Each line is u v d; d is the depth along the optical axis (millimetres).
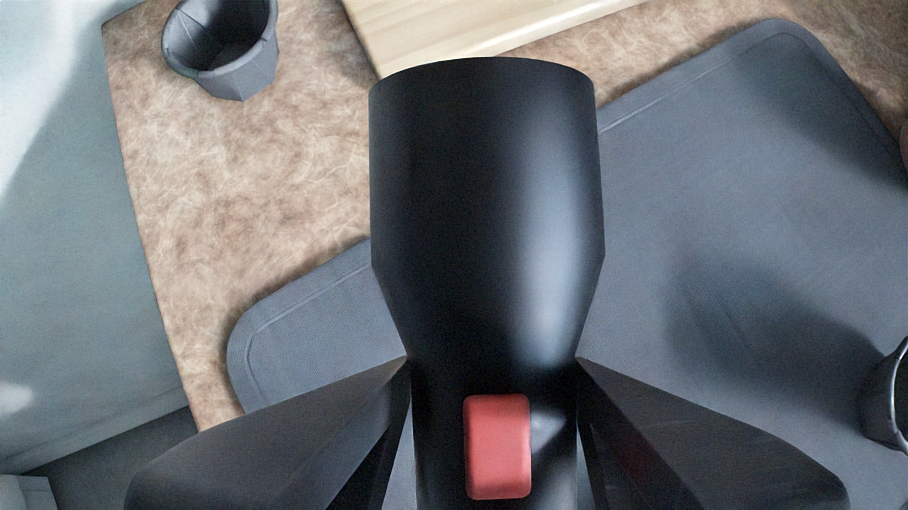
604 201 292
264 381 271
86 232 536
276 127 313
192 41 306
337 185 302
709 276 279
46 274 560
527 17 312
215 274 291
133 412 1062
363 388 117
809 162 295
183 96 321
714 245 284
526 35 314
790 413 258
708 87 309
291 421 97
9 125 371
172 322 284
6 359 670
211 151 310
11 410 822
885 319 269
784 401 260
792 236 284
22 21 306
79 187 475
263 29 319
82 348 752
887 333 267
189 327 283
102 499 1094
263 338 277
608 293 279
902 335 266
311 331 277
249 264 292
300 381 271
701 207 289
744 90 308
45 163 427
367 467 118
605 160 298
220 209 300
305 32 330
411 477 257
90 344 753
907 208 286
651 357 269
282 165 306
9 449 983
